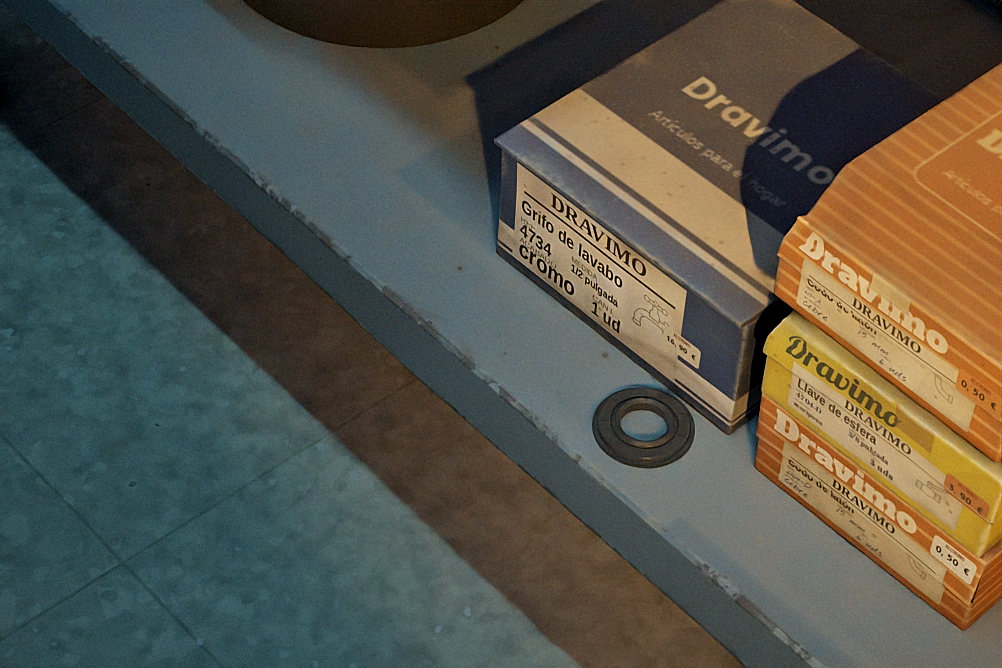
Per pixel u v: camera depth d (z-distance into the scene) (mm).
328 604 1154
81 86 1413
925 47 1187
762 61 1059
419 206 1094
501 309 1050
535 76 1161
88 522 1184
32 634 1135
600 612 1156
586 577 1171
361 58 1165
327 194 1097
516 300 1054
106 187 1353
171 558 1170
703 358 986
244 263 1314
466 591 1162
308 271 1107
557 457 1004
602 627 1150
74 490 1198
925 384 875
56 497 1194
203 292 1298
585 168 1006
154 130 1166
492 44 1176
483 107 1143
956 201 891
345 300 1090
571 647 1141
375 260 1068
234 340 1274
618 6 1201
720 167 1009
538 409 1009
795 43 1068
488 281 1062
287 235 1106
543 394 1016
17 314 1281
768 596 945
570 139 1018
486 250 1075
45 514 1187
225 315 1286
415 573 1169
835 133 1027
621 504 981
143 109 1164
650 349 1014
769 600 943
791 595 945
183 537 1179
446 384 1051
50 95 1406
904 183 897
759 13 1082
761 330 962
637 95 1040
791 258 899
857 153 1018
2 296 1290
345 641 1139
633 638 1146
